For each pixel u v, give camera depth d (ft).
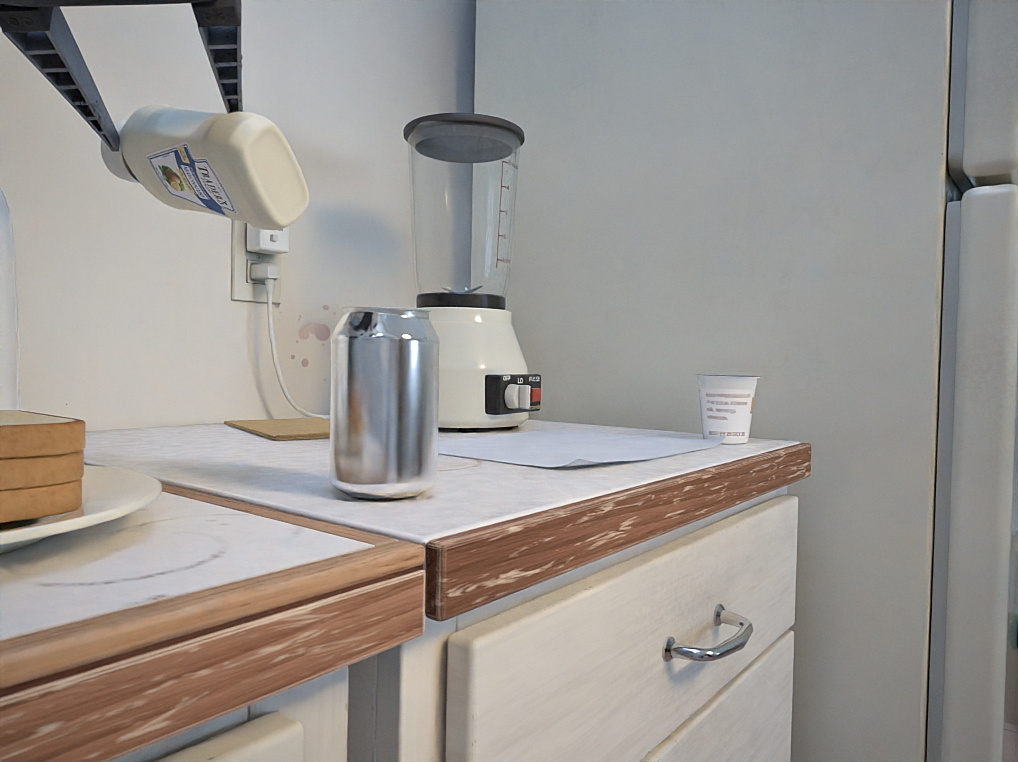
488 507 1.389
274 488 1.543
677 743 1.849
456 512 1.338
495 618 1.315
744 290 3.012
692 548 1.884
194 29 2.855
